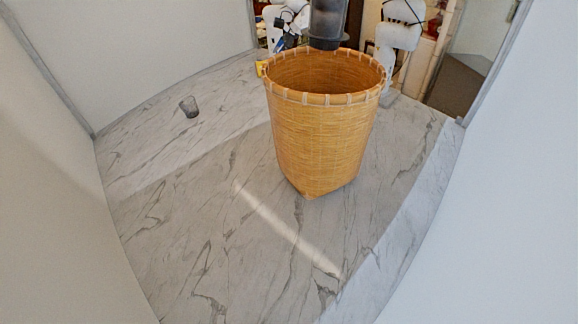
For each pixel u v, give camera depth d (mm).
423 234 478
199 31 1043
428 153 652
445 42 1896
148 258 480
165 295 419
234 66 1188
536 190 133
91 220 422
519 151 201
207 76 1134
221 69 1179
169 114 908
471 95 1474
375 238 488
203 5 961
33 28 450
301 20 812
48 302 160
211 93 990
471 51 2160
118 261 420
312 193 549
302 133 396
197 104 935
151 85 1017
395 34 631
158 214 567
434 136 704
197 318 389
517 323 79
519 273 105
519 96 265
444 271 244
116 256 428
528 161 168
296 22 826
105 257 376
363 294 407
